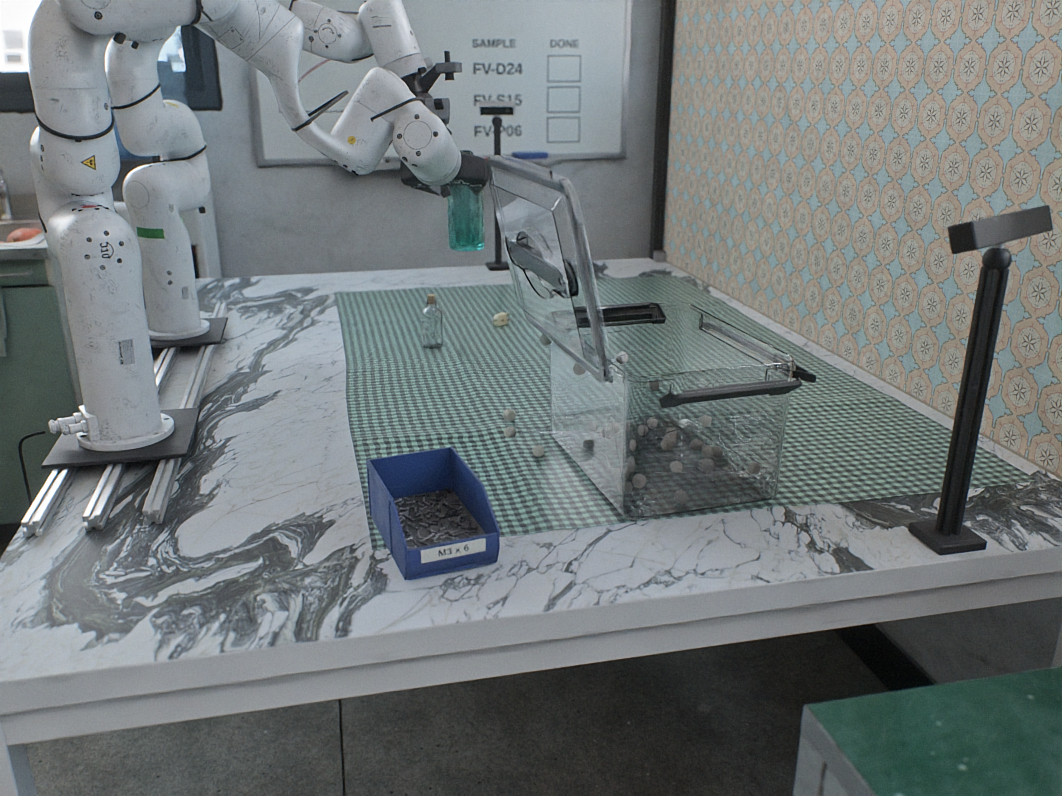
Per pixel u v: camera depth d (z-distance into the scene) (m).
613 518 1.101
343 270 3.042
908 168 1.466
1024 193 1.231
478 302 2.091
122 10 1.026
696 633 0.980
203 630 0.885
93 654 0.849
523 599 0.937
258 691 0.885
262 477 1.212
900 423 1.391
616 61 2.986
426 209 3.032
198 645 0.863
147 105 1.604
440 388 1.539
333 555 1.020
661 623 0.952
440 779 1.749
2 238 2.653
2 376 2.385
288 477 1.212
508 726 1.889
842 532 1.070
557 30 2.915
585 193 3.128
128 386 1.221
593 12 2.919
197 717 0.880
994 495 1.162
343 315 1.984
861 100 1.577
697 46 2.215
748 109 1.983
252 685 0.881
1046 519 1.101
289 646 0.864
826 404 1.461
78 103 1.098
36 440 2.459
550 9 2.889
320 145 1.209
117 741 1.847
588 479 1.204
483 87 2.925
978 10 1.288
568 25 2.916
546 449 1.297
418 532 1.021
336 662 0.882
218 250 2.883
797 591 0.978
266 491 1.172
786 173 1.845
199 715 0.880
